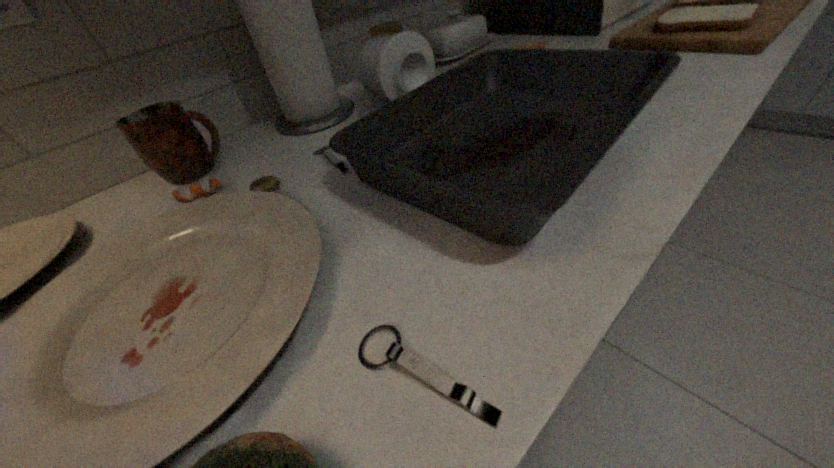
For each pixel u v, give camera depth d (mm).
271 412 178
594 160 209
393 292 225
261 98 560
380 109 356
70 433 174
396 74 443
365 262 253
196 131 418
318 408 175
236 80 522
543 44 513
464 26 613
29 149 403
